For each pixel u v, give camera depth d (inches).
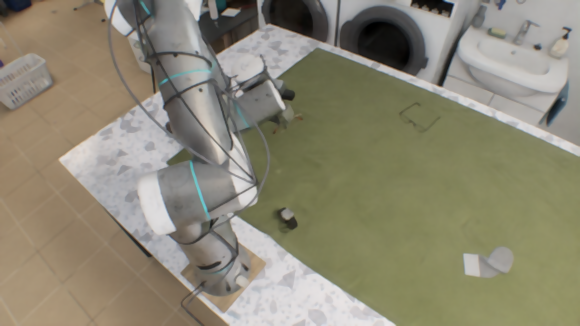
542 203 39.31
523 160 44.17
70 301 64.76
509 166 43.49
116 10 22.42
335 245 36.37
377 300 32.23
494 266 33.37
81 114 105.48
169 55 20.99
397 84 55.93
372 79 56.91
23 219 78.23
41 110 107.74
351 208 39.55
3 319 61.28
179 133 21.73
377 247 36.03
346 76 57.54
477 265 34.10
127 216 39.10
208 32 82.48
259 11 81.00
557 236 36.13
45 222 77.71
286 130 48.58
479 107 51.90
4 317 61.58
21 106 109.80
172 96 21.33
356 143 46.69
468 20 74.55
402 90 54.80
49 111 107.20
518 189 40.87
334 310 31.72
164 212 20.61
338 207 39.62
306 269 34.61
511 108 69.24
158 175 21.35
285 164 44.28
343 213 39.10
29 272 68.72
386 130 48.39
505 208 39.01
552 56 65.26
